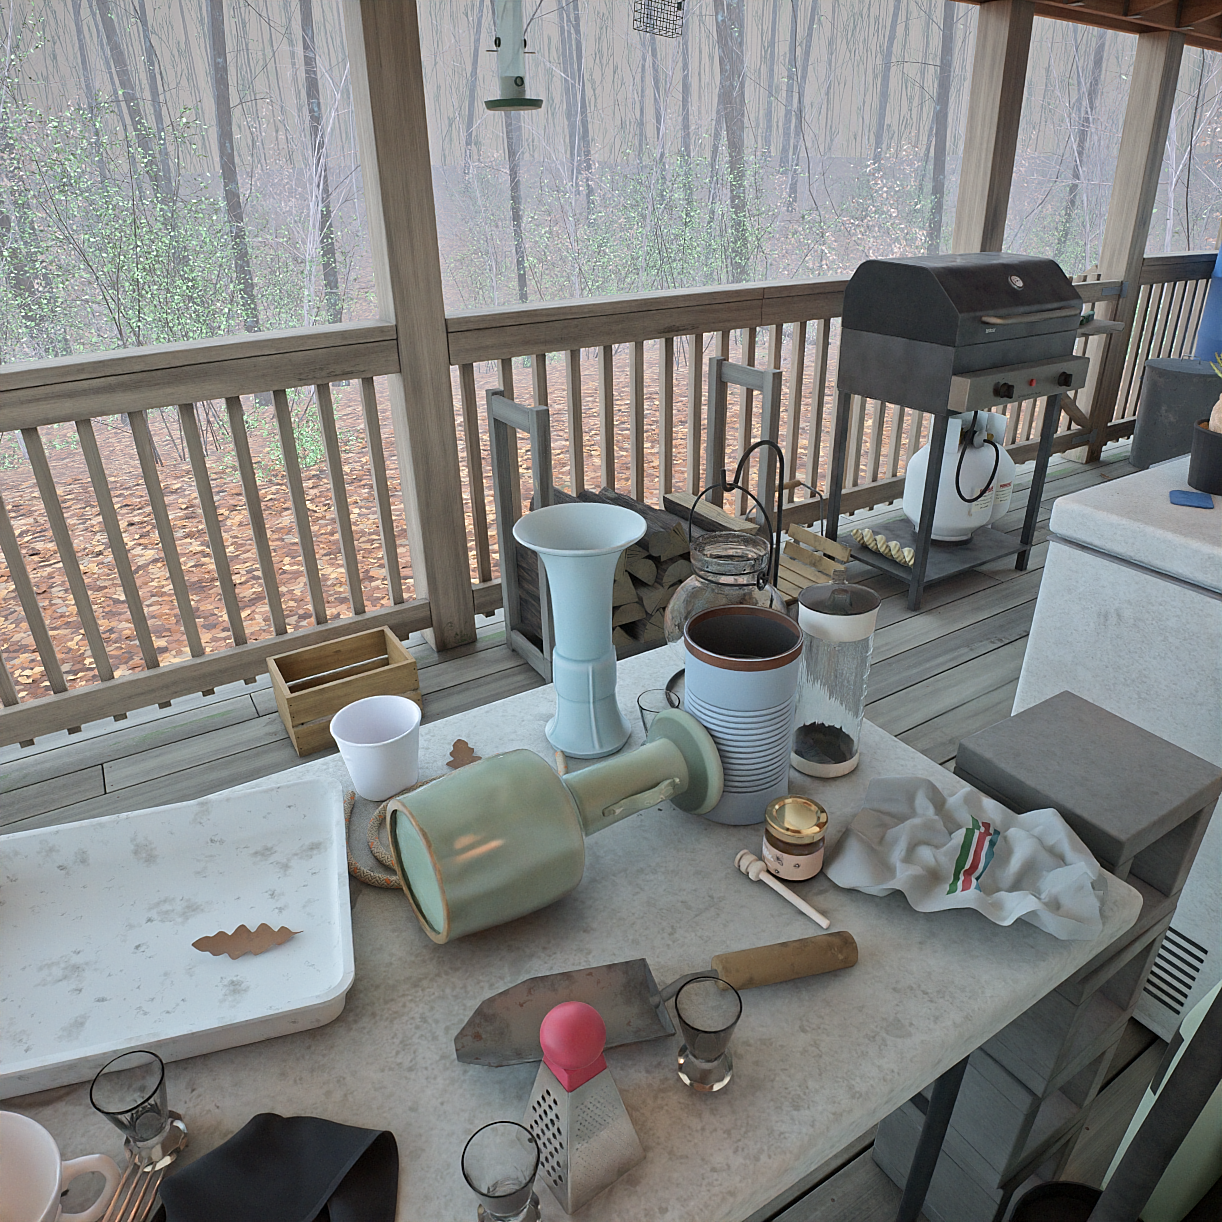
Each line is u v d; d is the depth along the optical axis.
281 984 0.657
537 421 2.093
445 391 2.341
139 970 0.669
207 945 0.685
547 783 0.681
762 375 2.492
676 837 0.804
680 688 1.040
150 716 2.355
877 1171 1.213
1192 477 1.316
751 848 0.788
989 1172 1.008
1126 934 0.858
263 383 2.086
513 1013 0.615
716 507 2.722
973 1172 1.044
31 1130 0.495
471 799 0.657
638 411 2.744
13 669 3.802
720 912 0.719
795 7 36.119
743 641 0.843
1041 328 2.593
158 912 0.725
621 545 0.797
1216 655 1.137
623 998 0.637
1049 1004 0.877
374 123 1.991
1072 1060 0.927
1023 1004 0.648
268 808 0.812
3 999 0.641
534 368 2.511
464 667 2.562
